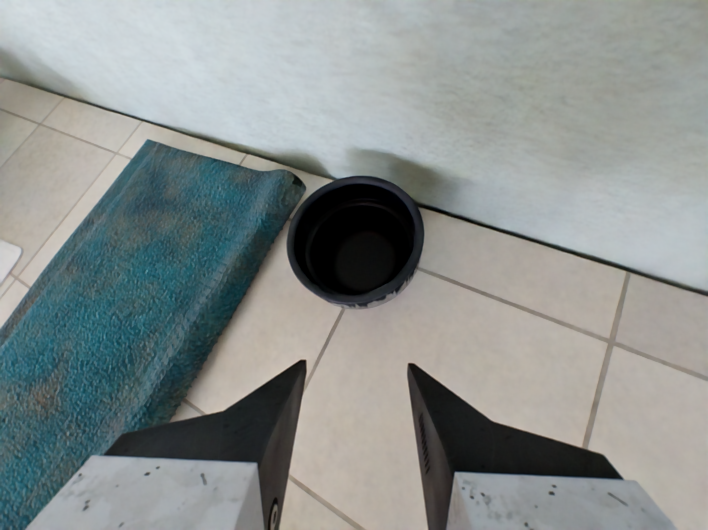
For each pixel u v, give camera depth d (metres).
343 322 0.211
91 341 0.236
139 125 0.336
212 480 0.064
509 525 0.056
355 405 0.190
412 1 0.112
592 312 0.182
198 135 0.314
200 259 0.243
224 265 0.222
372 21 0.125
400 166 0.204
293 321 0.218
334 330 0.210
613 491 0.062
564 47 0.103
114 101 0.337
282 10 0.140
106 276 0.257
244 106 0.226
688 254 0.159
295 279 0.230
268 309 0.226
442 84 0.136
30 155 0.358
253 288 0.234
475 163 0.170
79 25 0.231
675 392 0.161
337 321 0.212
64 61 0.303
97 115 0.359
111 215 0.279
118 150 0.328
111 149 0.331
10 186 0.344
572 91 0.114
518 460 0.071
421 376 0.115
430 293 0.206
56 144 0.355
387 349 0.198
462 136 0.157
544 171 0.153
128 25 0.203
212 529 0.055
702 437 0.153
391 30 0.125
